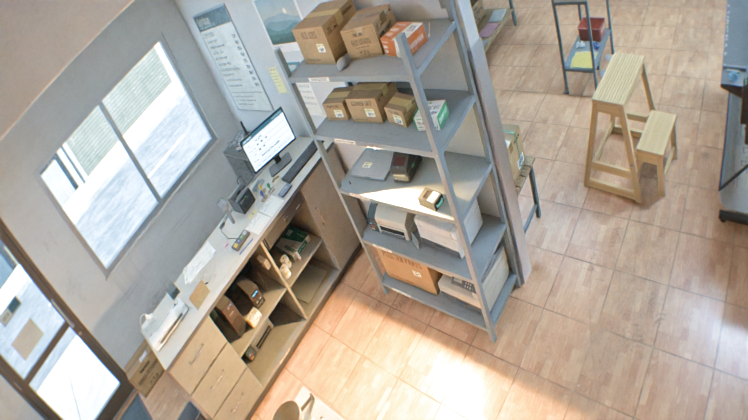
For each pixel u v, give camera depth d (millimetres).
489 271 2907
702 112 3282
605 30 4181
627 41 4325
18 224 3362
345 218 3918
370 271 3955
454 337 3156
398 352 3292
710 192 2818
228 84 4508
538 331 2876
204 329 3032
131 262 4271
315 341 3727
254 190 3747
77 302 3870
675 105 3477
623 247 2935
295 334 3728
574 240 3175
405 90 2761
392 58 2215
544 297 3011
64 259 3734
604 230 3098
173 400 4042
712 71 3495
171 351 2922
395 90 2680
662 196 3010
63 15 931
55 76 941
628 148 2941
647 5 4569
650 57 4005
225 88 4635
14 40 849
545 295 3017
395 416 2970
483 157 2678
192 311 3101
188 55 4449
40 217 3517
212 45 4227
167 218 4525
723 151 2700
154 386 4306
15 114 877
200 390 3054
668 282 2608
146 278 4416
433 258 2950
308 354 3670
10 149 3233
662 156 2832
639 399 2285
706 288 2443
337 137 2774
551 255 3194
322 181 3674
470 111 2551
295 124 4055
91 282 3965
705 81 3467
